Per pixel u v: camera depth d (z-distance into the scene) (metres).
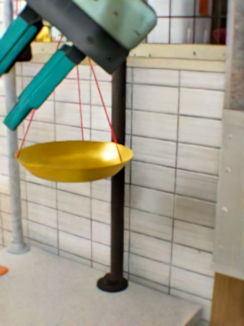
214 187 0.816
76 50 0.304
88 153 0.858
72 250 1.059
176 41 0.912
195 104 0.804
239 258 0.550
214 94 0.779
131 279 0.974
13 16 0.955
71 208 1.031
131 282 0.957
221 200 0.548
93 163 0.836
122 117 0.857
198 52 0.808
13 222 1.071
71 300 0.885
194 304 0.873
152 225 0.912
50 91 0.319
